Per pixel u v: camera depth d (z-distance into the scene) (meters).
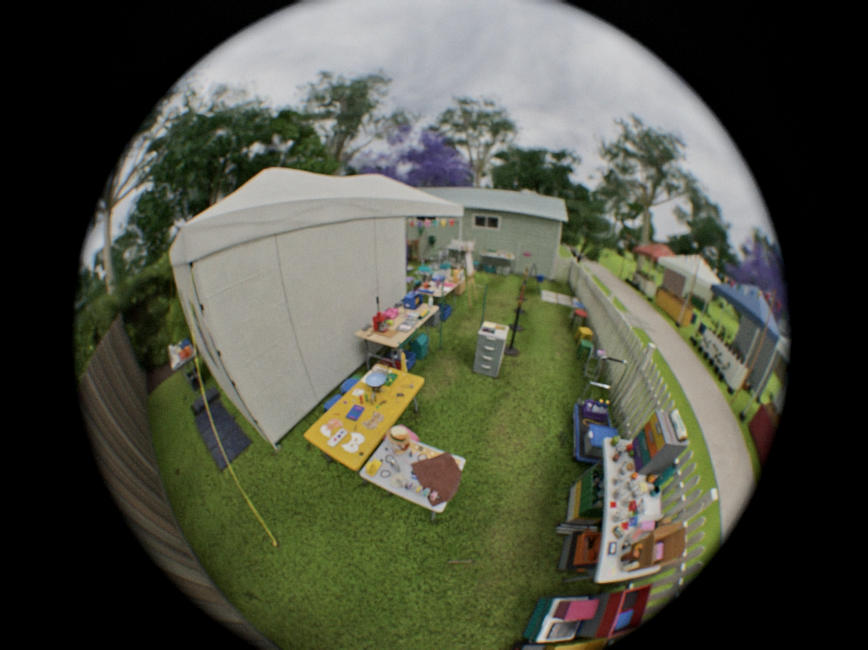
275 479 1.604
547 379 3.097
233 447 1.772
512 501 1.608
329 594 0.757
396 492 1.218
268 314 1.672
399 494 1.208
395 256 3.347
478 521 1.475
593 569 0.788
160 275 2.401
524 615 0.595
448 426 2.431
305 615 0.481
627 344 2.364
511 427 2.398
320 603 0.650
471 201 7.960
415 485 1.271
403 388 2.261
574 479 1.701
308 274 1.996
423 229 8.892
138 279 1.761
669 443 0.780
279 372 1.892
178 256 1.122
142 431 0.992
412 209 3.365
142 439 0.893
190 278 0.991
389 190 3.749
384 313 2.988
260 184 1.724
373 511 1.538
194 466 1.318
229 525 0.967
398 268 3.512
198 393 2.333
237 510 1.145
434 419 2.519
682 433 0.753
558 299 6.169
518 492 1.690
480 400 2.768
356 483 1.758
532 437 2.245
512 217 7.334
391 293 3.510
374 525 1.410
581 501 1.283
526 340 4.083
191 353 2.107
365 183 3.646
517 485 1.749
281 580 0.716
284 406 1.994
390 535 1.350
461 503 1.641
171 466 1.112
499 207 7.348
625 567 0.404
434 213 4.116
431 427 2.411
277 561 0.879
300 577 0.814
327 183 2.662
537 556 1.090
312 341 2.251
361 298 2.871
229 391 1.828
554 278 7.734
